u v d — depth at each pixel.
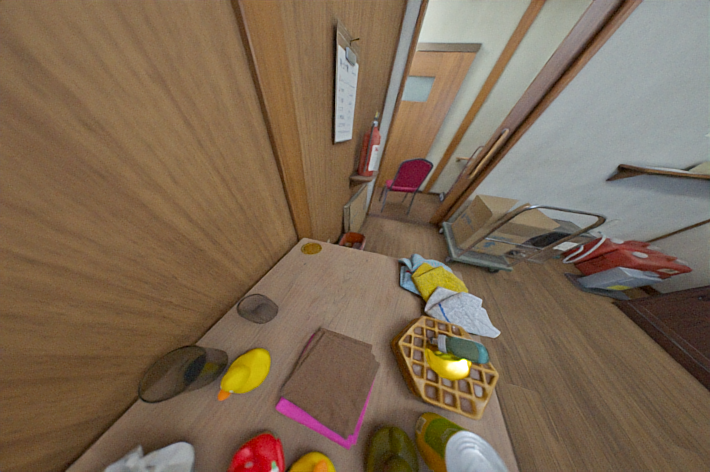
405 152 2.585
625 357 0.985
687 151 1.041
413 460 0.223
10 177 0.138
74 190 0.168
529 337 1.040
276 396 0.287
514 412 0.754
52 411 0.210
